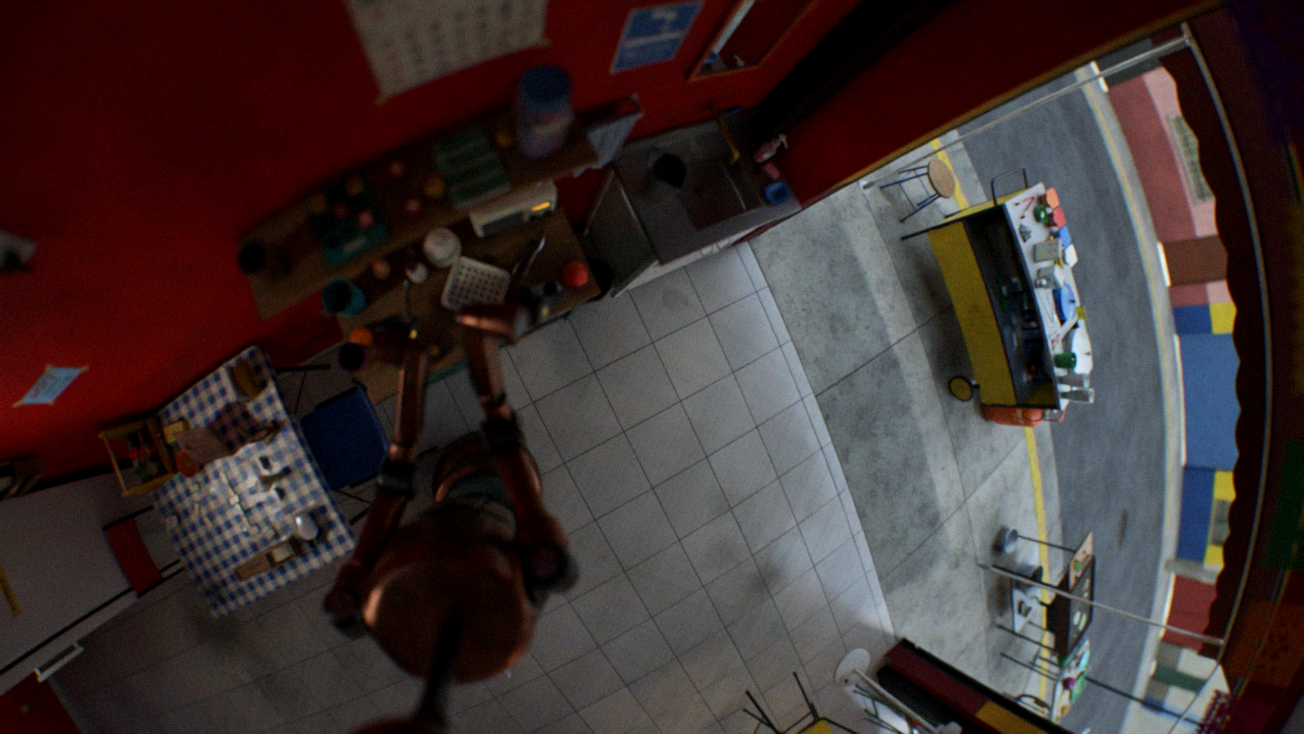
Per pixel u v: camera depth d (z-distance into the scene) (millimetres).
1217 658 1020
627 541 2359
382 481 1037
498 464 1065
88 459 941
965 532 3112
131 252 489
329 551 1311
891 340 2852
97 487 996
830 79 1190
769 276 2592
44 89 137
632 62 918
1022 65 735
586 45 783
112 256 451
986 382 2711
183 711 1515
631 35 804
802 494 2651
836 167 1514
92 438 864
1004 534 3190
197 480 1161
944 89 975
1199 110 757
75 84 176
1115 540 4286
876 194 2844
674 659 2429
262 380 1253
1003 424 2993
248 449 1232
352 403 1599
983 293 2457
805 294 2660
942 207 3045
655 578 2399
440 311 1324
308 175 706
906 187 2934
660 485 2409
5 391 350
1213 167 810
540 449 2242
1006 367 2505
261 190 646
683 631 2444
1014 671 3538
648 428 2393
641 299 2385
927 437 2953
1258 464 886
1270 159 484
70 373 552
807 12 900
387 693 1973
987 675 3361
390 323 1065
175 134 381
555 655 2243
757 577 2571
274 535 1251
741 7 815
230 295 897
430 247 1236
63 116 189
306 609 1872
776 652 2619
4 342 292
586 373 2307
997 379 2609
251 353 1240
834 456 2715
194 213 554
